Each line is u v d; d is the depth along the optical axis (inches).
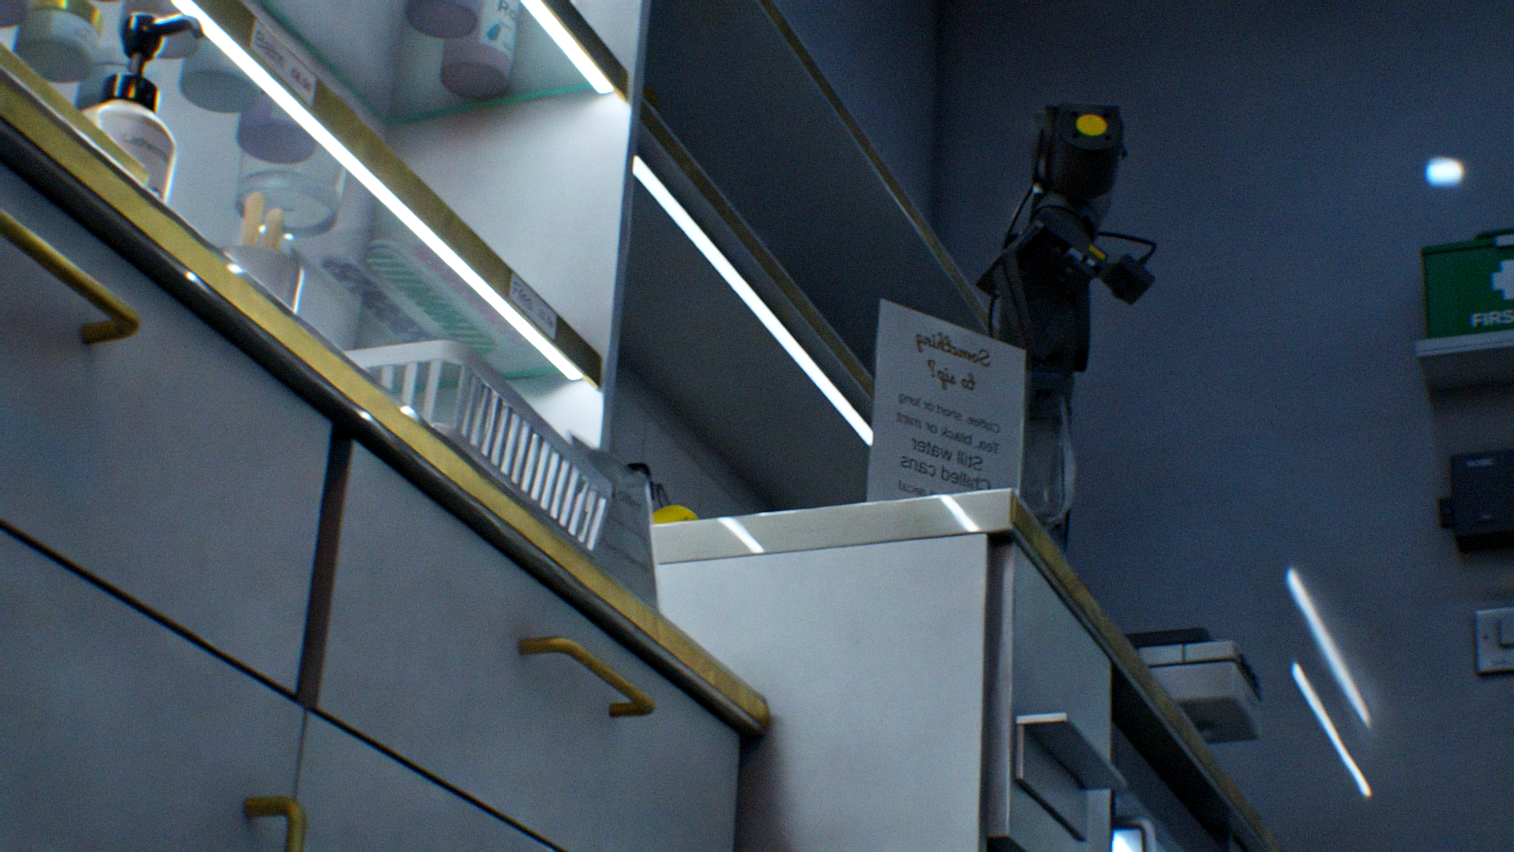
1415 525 127.56
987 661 69.40
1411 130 136.97
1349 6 141.80
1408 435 129.74
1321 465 131.02
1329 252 135.93
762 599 72.58
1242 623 129.17
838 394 103.34
